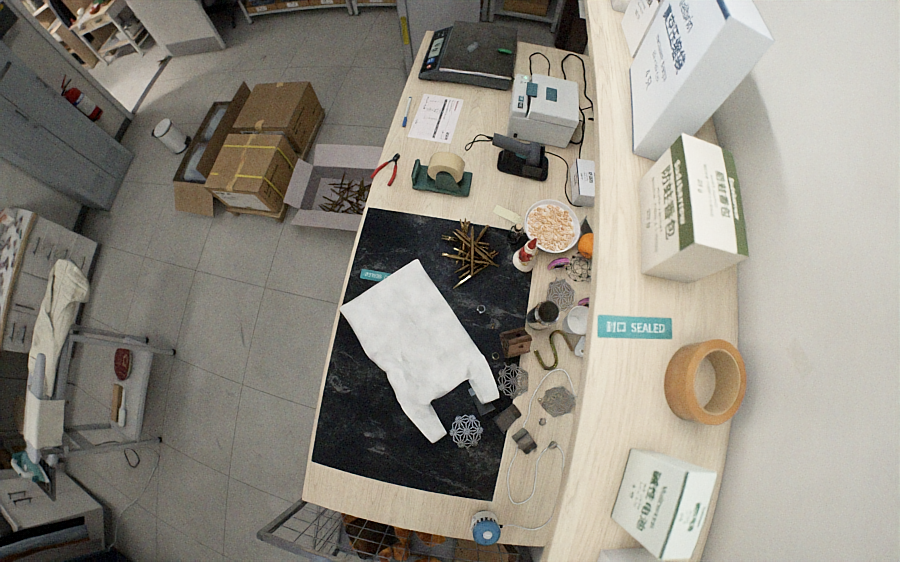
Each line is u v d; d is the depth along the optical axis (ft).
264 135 5.867
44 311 3.186
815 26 0.706
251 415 5.633
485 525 2.308
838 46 0.619
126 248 6.619
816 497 0.588
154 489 5.087
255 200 5.889
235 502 5.139
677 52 1.052
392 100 7.432
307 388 5.786
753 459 0.949
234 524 5.002
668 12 1.124
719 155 1.054
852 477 0.484
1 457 3.362
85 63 9.010
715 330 1.264
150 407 5.599
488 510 2.668
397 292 3.180
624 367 1.240
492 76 3.587
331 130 7.241
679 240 1.061
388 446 2.840
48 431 2.558
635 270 1.344
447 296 3.195
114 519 4.750
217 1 8.522
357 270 3.273
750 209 1.268
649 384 1.217
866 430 0.495
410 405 2.816
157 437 5.363
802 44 0.808
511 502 2.684
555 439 2.833
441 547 4.592
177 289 6.308
